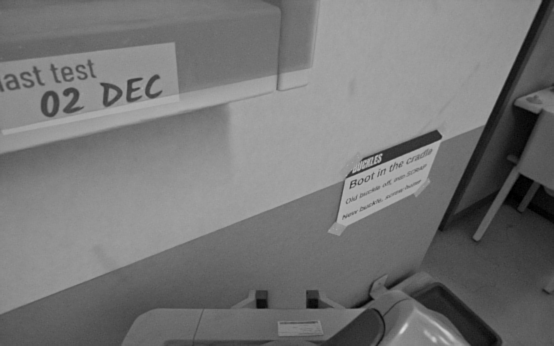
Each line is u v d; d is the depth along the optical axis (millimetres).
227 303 455
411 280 748
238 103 298
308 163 391
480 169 1938
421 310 115
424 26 372
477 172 1938
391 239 632
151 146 276
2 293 274
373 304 129
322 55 319
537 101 1618
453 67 443
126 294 347
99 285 322
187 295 401
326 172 418
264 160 351
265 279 473
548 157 1612
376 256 637
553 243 2079
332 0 293
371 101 392
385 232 601
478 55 460
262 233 414
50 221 263
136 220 306
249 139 326
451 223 2165
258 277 461
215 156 315
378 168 471
